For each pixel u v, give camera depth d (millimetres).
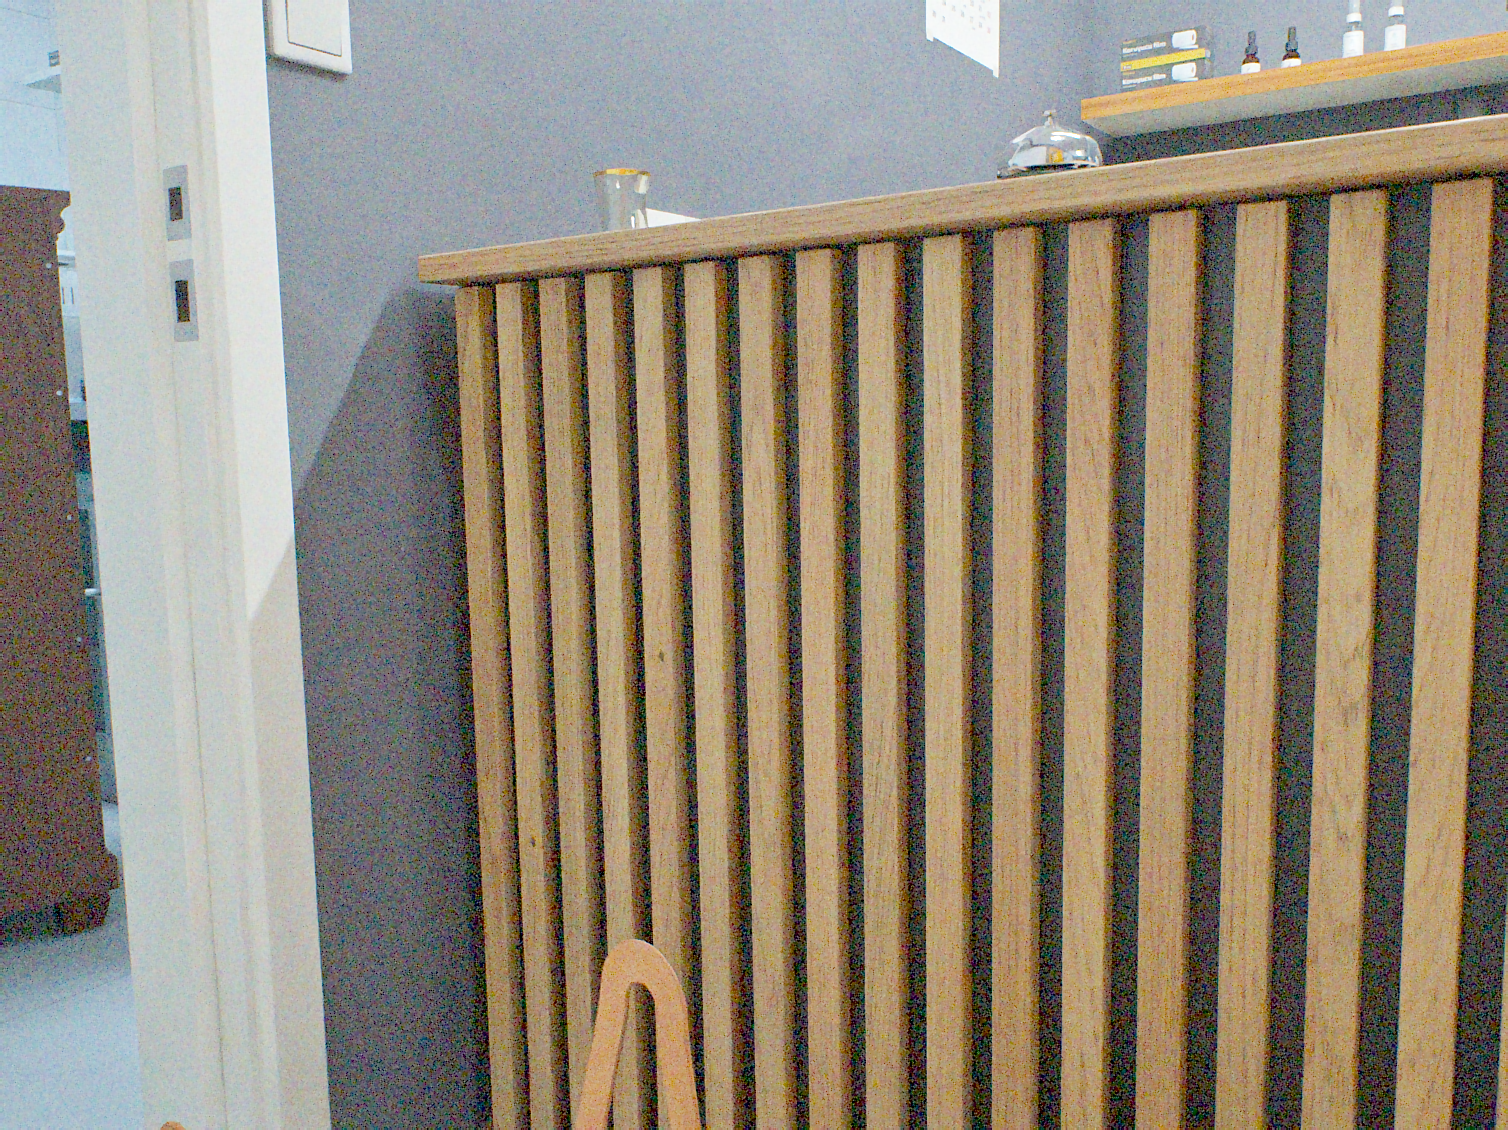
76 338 3278
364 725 1208
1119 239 876
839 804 1044
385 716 1228
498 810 1270
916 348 978
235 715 1092
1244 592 838
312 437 1144
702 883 1129
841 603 1031
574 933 1227
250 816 1098
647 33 1504
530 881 1255
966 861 987
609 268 1128
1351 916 821
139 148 1042
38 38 3590
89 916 2111
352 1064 1215
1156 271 849
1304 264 816
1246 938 861
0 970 1971
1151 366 857
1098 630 897
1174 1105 902
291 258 1117
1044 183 854
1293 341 824
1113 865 931
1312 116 2510
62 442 2016
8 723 1995
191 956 1119
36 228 1971
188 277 1047
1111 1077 950
